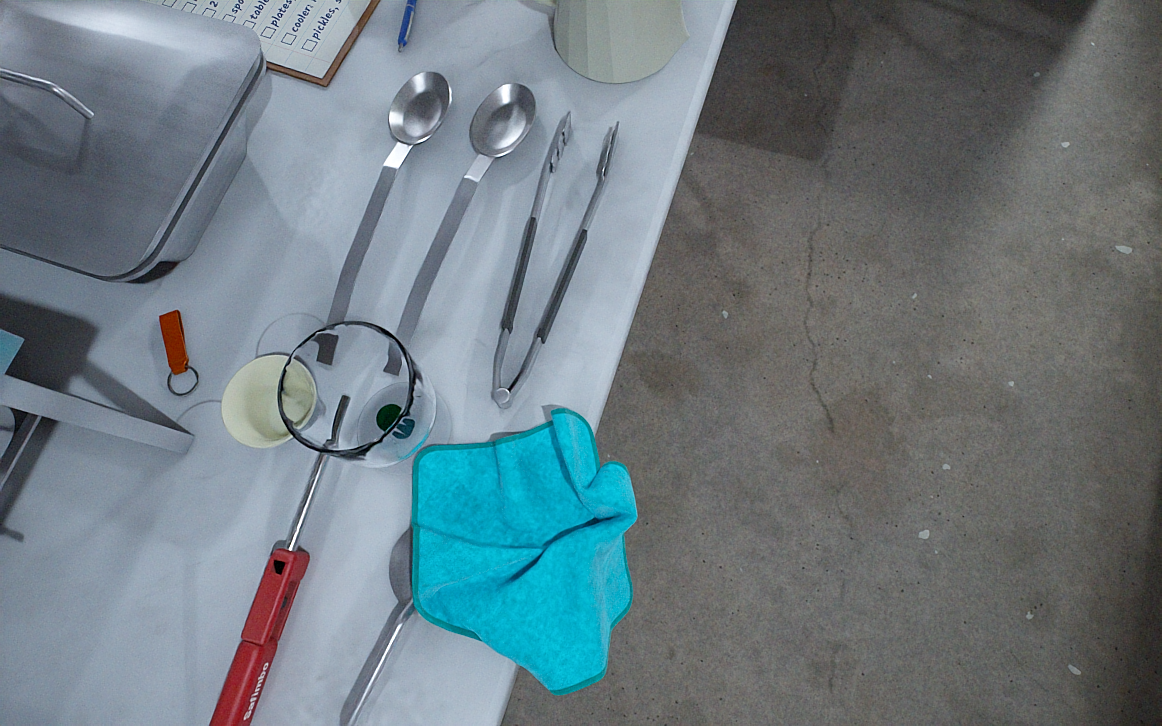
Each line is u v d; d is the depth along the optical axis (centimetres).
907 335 135.6
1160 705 112.7
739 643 119.8
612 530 51.5
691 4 70.0
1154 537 120.9
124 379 60.8
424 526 53.1
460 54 69.9
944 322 136.0
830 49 158.7
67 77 57.0
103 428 48.3
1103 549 120.8
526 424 57.1
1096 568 119.9
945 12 159.9
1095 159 145.2
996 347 133.7
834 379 133.8
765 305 139.6
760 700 116.8
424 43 70.7
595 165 64.7
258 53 57.2
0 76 53.1
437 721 50.4
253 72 57.2
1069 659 115.7
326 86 69.5
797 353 135.9
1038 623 117.7
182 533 56.1
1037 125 148.8
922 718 114.3
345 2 72.5
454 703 50.7
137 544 56.0
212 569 55.0
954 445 128.2
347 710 51.0
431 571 49.7
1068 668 115.3
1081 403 129.2
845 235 143.4
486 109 66.1
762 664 118.5
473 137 64.6
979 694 114.9
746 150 151.6
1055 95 150.9
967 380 132.0
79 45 58.0
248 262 63.8
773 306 139.4
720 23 69.1
